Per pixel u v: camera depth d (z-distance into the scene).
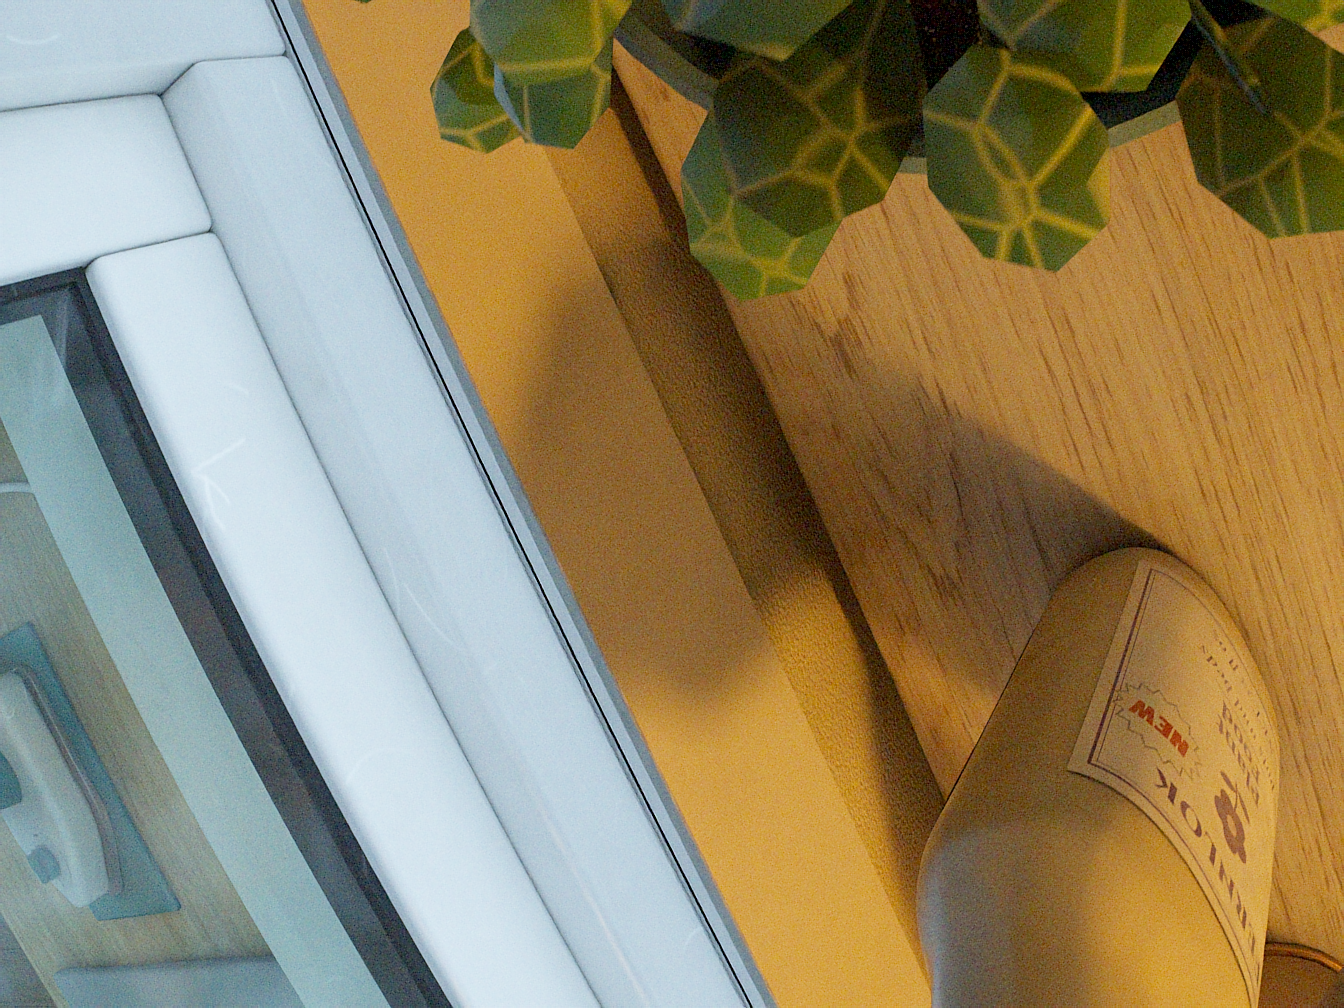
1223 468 0.339
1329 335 0.313
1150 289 0.333
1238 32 0.156
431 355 0.302
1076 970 0.209
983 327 0.359
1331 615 0.337
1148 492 0.352
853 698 0.415
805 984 0.334
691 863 0.318
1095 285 0.340
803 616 0.404
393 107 0.302
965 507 0.380
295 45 0.290
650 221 0.399
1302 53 0.149
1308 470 0.328
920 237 0.358
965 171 0.145
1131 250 0.332
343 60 0.291
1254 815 0.284
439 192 0.308
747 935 0.320
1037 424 0.361
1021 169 0.141
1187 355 0.334
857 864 0.377
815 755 0.376
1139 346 0.339
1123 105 0.185
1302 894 0.367
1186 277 0.327
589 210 0.374
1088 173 0.141
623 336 0.358
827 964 0.346
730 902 0.318
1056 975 0.209
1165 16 0.134
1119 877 0.221
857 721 0.413
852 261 0.370
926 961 0.239
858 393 0.384
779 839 0.346
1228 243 0.318
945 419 0.374
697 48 0.226
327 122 0.293
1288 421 0.326
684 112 0.378
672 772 0.315
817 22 0.108
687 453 0.378
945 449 0.377
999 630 0.388
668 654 0.330
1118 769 0.243
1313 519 0.331
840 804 0.379
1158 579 0.330
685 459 0.366
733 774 0.337
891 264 0.365
